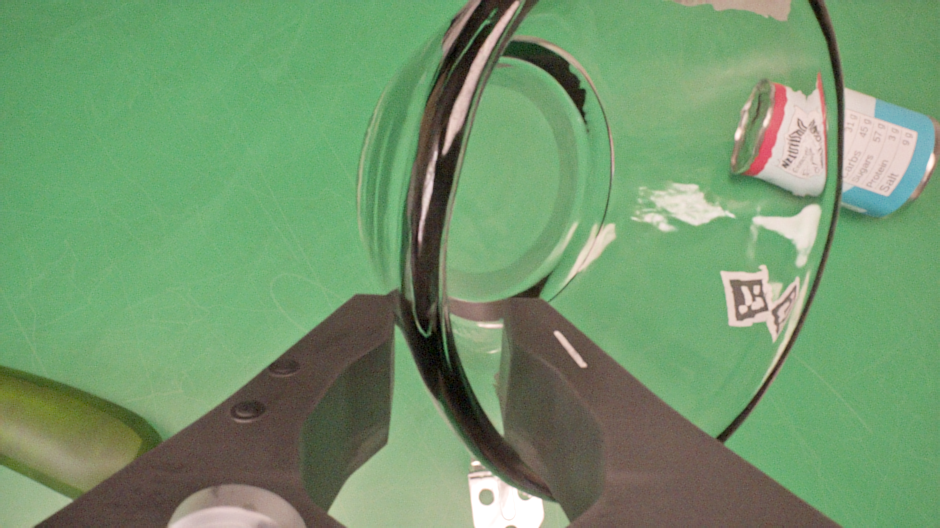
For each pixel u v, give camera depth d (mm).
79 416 329
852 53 580
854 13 601
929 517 426
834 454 433
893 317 481
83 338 392
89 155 438
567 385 128
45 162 432
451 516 384
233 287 417
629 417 120
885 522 420
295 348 134
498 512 386
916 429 449
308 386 123
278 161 457
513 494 391
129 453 322
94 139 443
